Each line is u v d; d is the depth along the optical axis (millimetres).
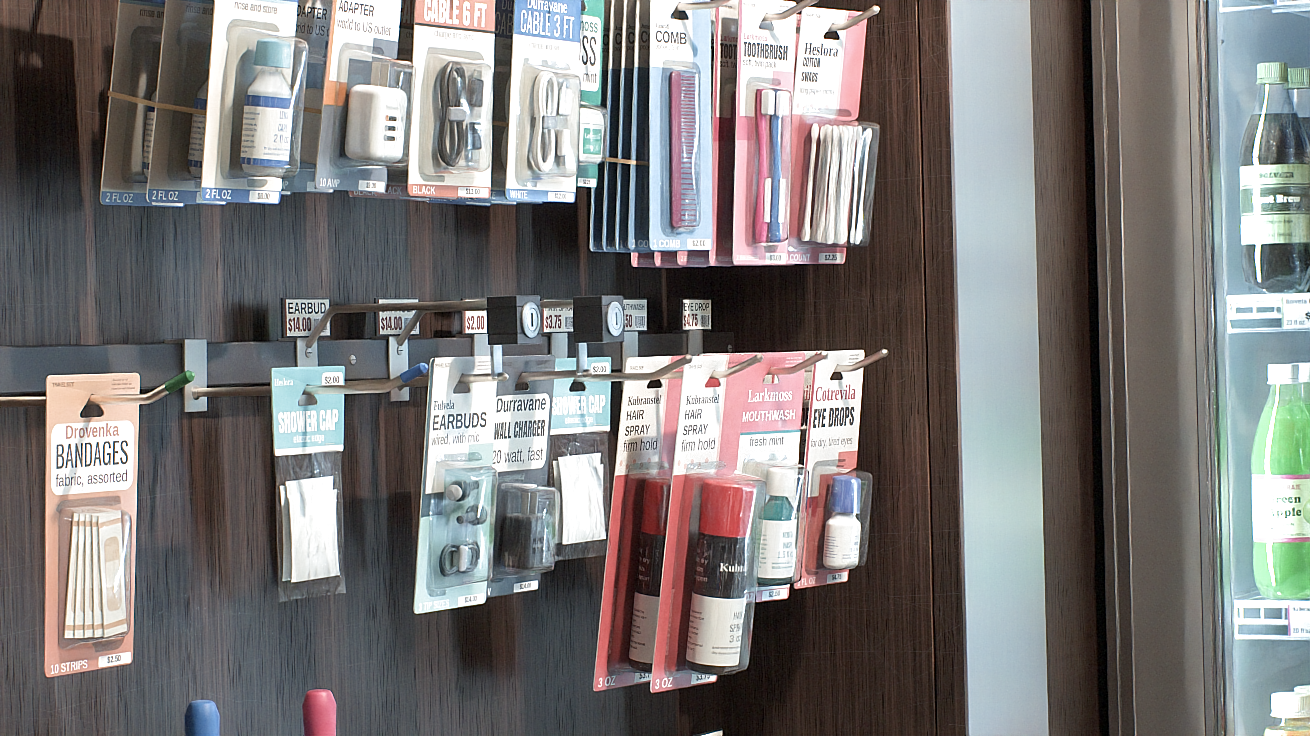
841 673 3025
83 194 2249
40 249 2206
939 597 2979
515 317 2335
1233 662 3312
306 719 2274
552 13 2488
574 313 2456
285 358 2413
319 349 2453
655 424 2736
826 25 2915
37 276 2203
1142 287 3305
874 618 3009
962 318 2973
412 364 2567
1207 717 3280
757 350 3057
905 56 2985
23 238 2191
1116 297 3316
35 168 2203
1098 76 3318
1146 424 3306
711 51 2827
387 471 2581
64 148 2231
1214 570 3276
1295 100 3753
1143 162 3303
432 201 2482
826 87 2927
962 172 2980
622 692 2914
